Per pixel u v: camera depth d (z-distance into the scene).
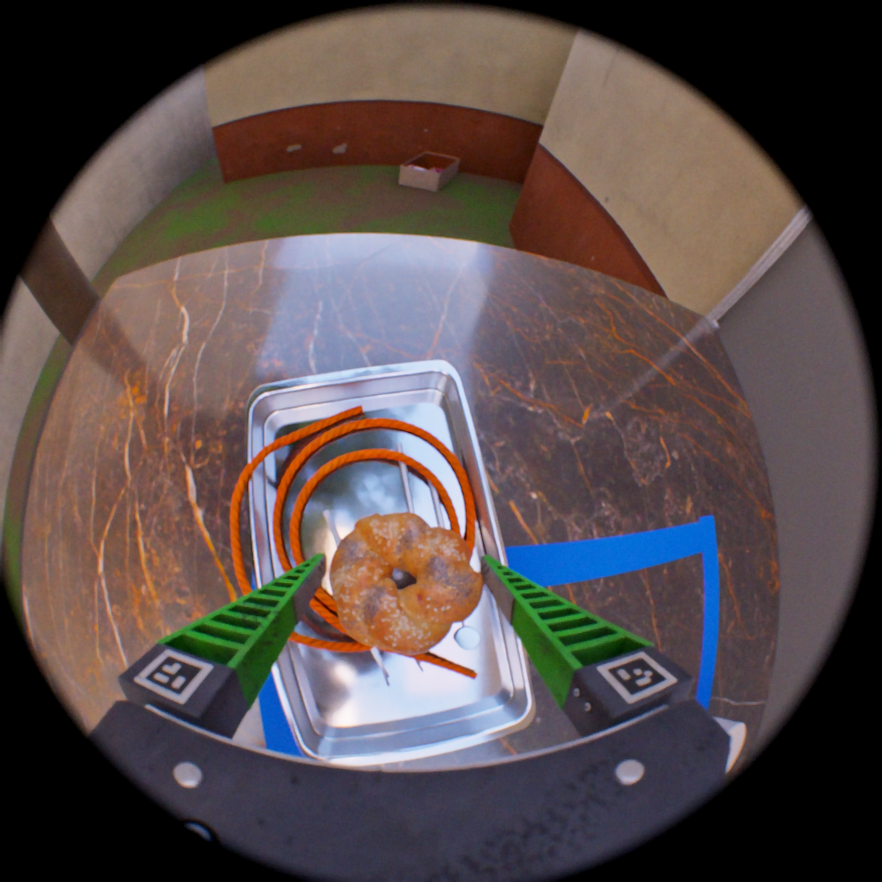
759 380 0.380
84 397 0.256
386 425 0.291
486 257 0.414
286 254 0.374
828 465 0.215
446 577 0.163
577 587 0.265
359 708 0.204
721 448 0.359
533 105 1.454
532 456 0.307
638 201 0.663
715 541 0.302
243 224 1.641
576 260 1.123
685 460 0.337
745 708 0.202
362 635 0.149
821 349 0.210
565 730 0.209
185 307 0.324
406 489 0.273
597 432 0.328
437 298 0.367
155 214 1.748
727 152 0.247
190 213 1.719
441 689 0.219
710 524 0.309
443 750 0.172
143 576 0.209
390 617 0.148
